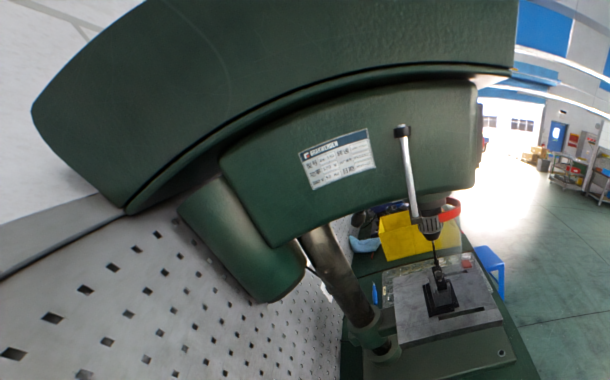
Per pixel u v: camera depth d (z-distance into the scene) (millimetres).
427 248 821
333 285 295
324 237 220
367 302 388
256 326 249
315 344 464
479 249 1405
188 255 86
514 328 655
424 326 406
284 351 331
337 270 277
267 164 78
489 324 420
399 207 1117
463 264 383
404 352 571
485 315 420
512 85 2632
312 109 57
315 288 487
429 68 53
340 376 577
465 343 585
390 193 180
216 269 140
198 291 114
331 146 99
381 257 832
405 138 117
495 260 1345
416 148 138
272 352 292
